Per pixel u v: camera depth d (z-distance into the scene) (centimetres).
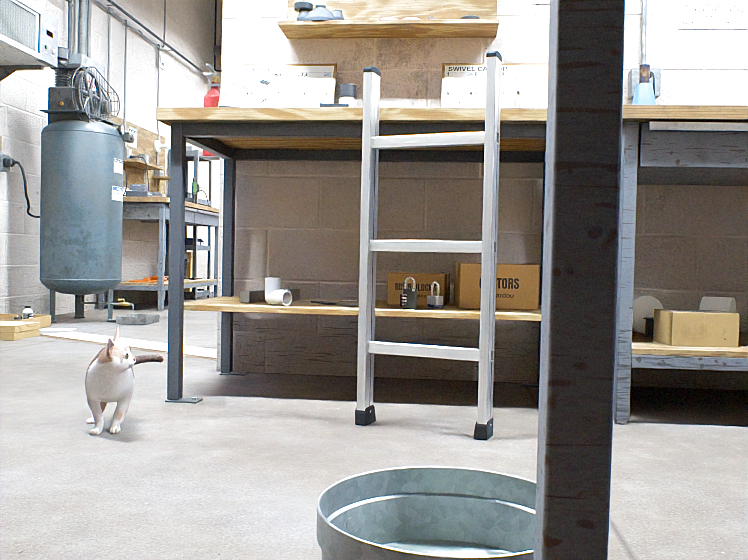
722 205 266.4
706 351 203.2
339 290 281.2
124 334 406.9
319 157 272.6
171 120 219.2
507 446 179.7
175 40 735.8
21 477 145.7
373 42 277.5
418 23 258.8
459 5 272.7
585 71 40.7
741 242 266.1
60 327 436.1
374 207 200.4
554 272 41.2
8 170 450.4
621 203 205.9
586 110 40.8
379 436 187.2
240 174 284.0
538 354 268.4
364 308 198.0
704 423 209.8
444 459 166.8
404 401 233.9
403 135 215.6
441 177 276.6
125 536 116.8
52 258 455.6
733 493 145.4
